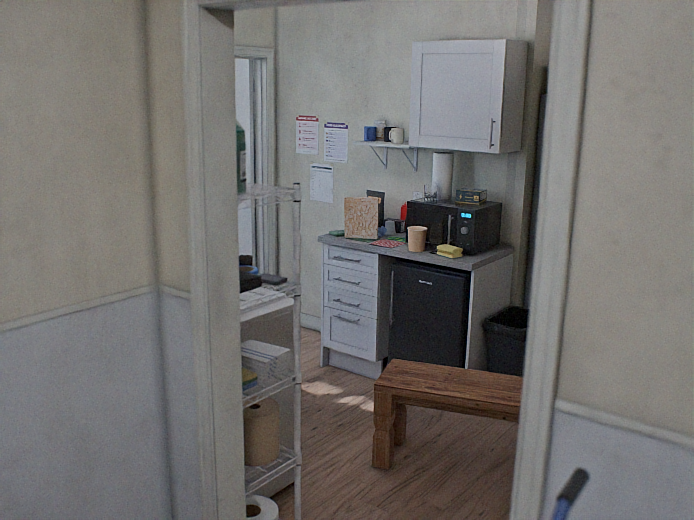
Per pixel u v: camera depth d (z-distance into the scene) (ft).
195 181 6.356
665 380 4.096
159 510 7.615
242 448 7.335
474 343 12.899
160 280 7.037
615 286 4.182
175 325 7.024
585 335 4.359
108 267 6.578
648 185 3.949
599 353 4.324
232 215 6.659
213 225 6.483
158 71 6.441
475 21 13.278
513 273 13.813
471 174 13.972
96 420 6.748
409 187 14.951
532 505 4.772
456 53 12.627
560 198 4.253
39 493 6.352
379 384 10.766
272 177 17.135
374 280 13.822
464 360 13.134
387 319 14.303
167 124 6.503
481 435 12.253
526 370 4.637
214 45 6.126
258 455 8.195
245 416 8.090
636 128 3.930
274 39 16.442
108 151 6.366
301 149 16.636
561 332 4.457
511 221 13.626
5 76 5.475
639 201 3.998
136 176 6.663
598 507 4.520
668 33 3.725
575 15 3.982
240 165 7.106
